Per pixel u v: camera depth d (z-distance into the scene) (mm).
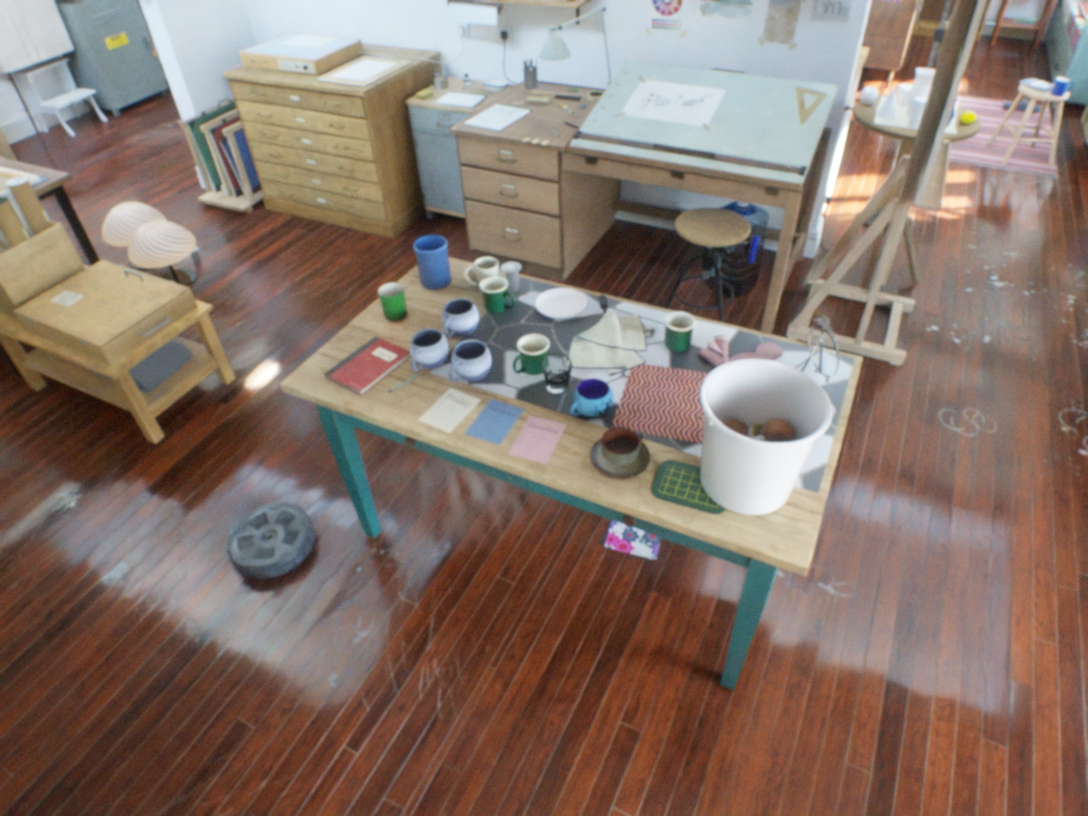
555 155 3272
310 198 4295
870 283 3641
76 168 5200
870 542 2441
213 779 1928
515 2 3559
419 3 3984
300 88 3798
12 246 2867
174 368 3004
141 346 2787
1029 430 2811
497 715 2041
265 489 2730
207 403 3125
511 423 1873
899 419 2888
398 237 4184
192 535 2573
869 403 2966
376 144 3820
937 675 2073
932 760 1894
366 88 3631
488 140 3386
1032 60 6286
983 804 1805
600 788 1881
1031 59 6308
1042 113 4633
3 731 2040
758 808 1827
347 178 4059
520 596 2336
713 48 3430
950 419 2876
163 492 2736
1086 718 1954
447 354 2059
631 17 3513
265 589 2390
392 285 2240
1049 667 2073
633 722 2011
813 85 3206
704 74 3379
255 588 2394
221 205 4521
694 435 1813
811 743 1945
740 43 3360
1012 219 4100
